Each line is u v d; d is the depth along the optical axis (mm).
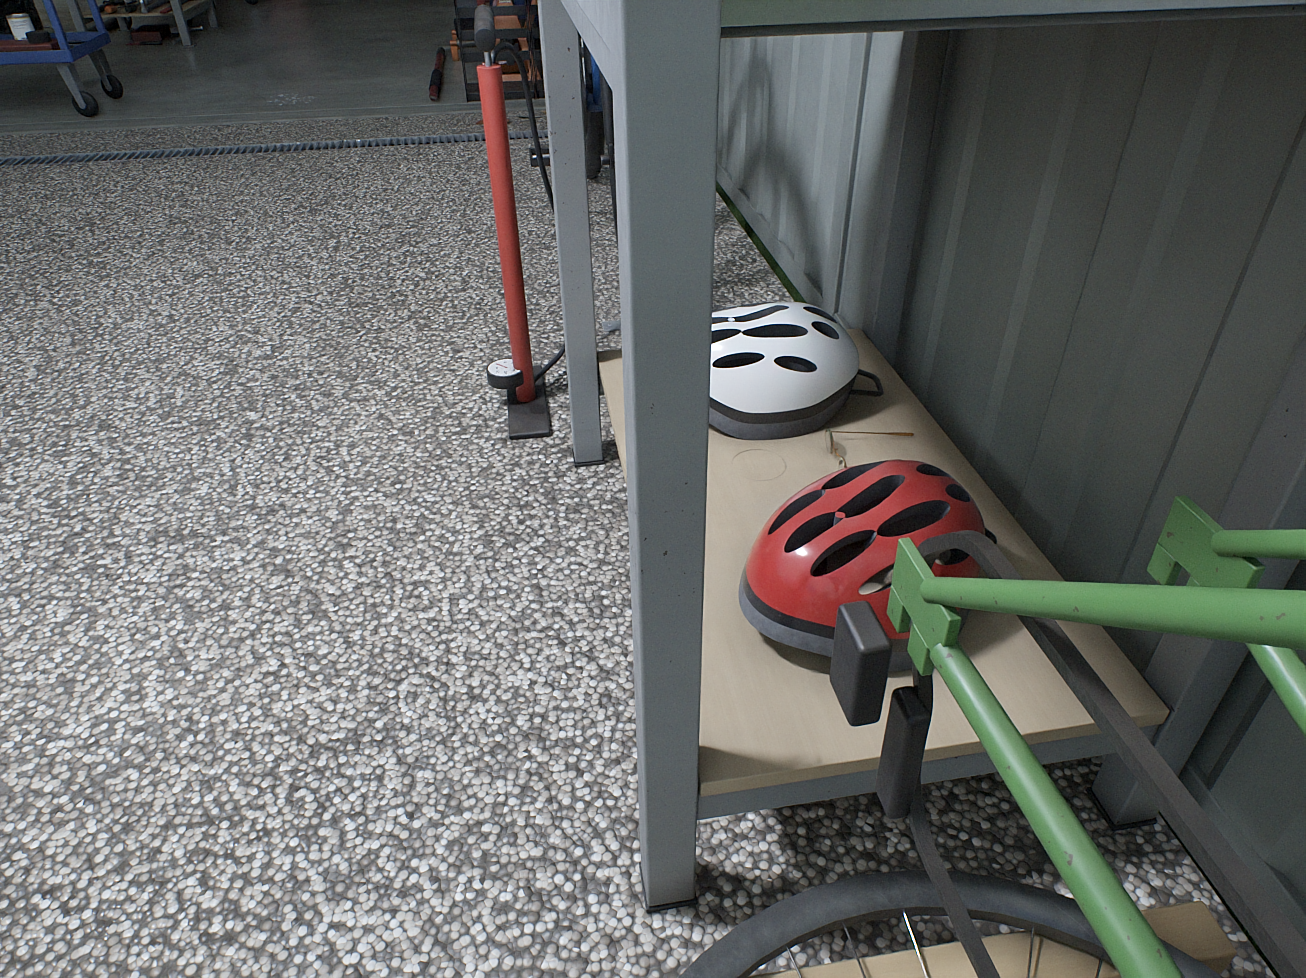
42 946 784
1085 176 910
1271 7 481
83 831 877
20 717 994
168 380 1632
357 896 820
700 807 734
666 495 527
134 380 1633
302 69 3982
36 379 1638
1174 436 821
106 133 3087
